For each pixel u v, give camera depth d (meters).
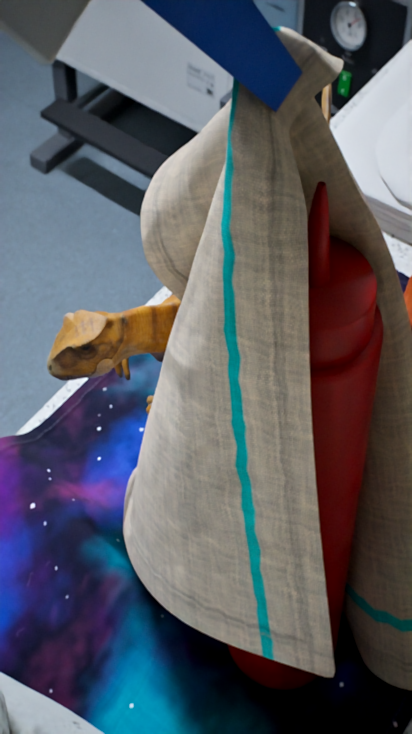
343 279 0.353
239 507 0.356
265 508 0.349
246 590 0.372
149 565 0.422
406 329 0.383
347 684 0.459
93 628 0.468
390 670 0.444
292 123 0.317
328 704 0.453
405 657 0.436
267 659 0.443
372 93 0.734
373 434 0.408
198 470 0.364
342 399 0.352
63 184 2.244
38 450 0.536
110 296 2.016
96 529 0.492
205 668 0.454
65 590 0.479
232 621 0.384
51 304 1.999
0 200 2.205
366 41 1.636
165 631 0.460
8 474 0.510
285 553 0.353
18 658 0.465
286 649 0.373
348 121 0.711
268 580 0.364
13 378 1.871
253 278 0.313
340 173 0.339
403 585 0.425
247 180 0.303
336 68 0.312
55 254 2.094
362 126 0.705
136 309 0.473
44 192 2.225
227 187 0.308
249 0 0.274
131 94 2.082
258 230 0.306
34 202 2.202
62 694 0.454
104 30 2.043
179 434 0.367
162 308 0.481
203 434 0.354
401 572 0.423
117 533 0.500
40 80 2.510
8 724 0.346
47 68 2.545
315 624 0.360
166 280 0.396
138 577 0.478
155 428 0.390
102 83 2.259
